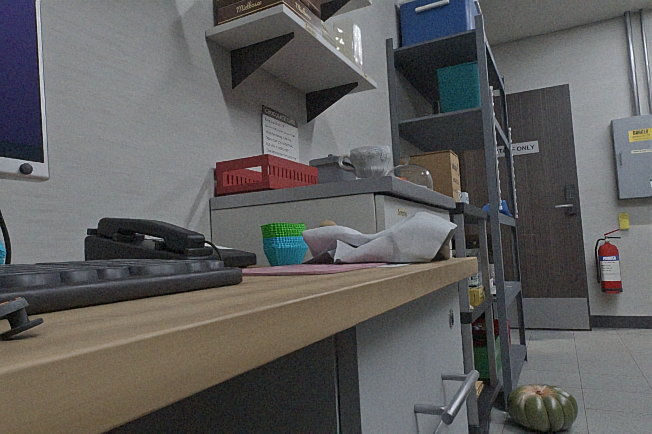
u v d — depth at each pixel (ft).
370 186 2.958
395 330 1.494
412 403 1.591
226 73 3.890
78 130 2.626
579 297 12.351
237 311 0.638
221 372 0.588
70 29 2.632
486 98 7.108
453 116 7.474
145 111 3.075
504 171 13.289
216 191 3.654
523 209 13.031
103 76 2.804
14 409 0.367
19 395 0.372
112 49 2.878
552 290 12.631
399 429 1.453
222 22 3.714
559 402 5.940
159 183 3.134
